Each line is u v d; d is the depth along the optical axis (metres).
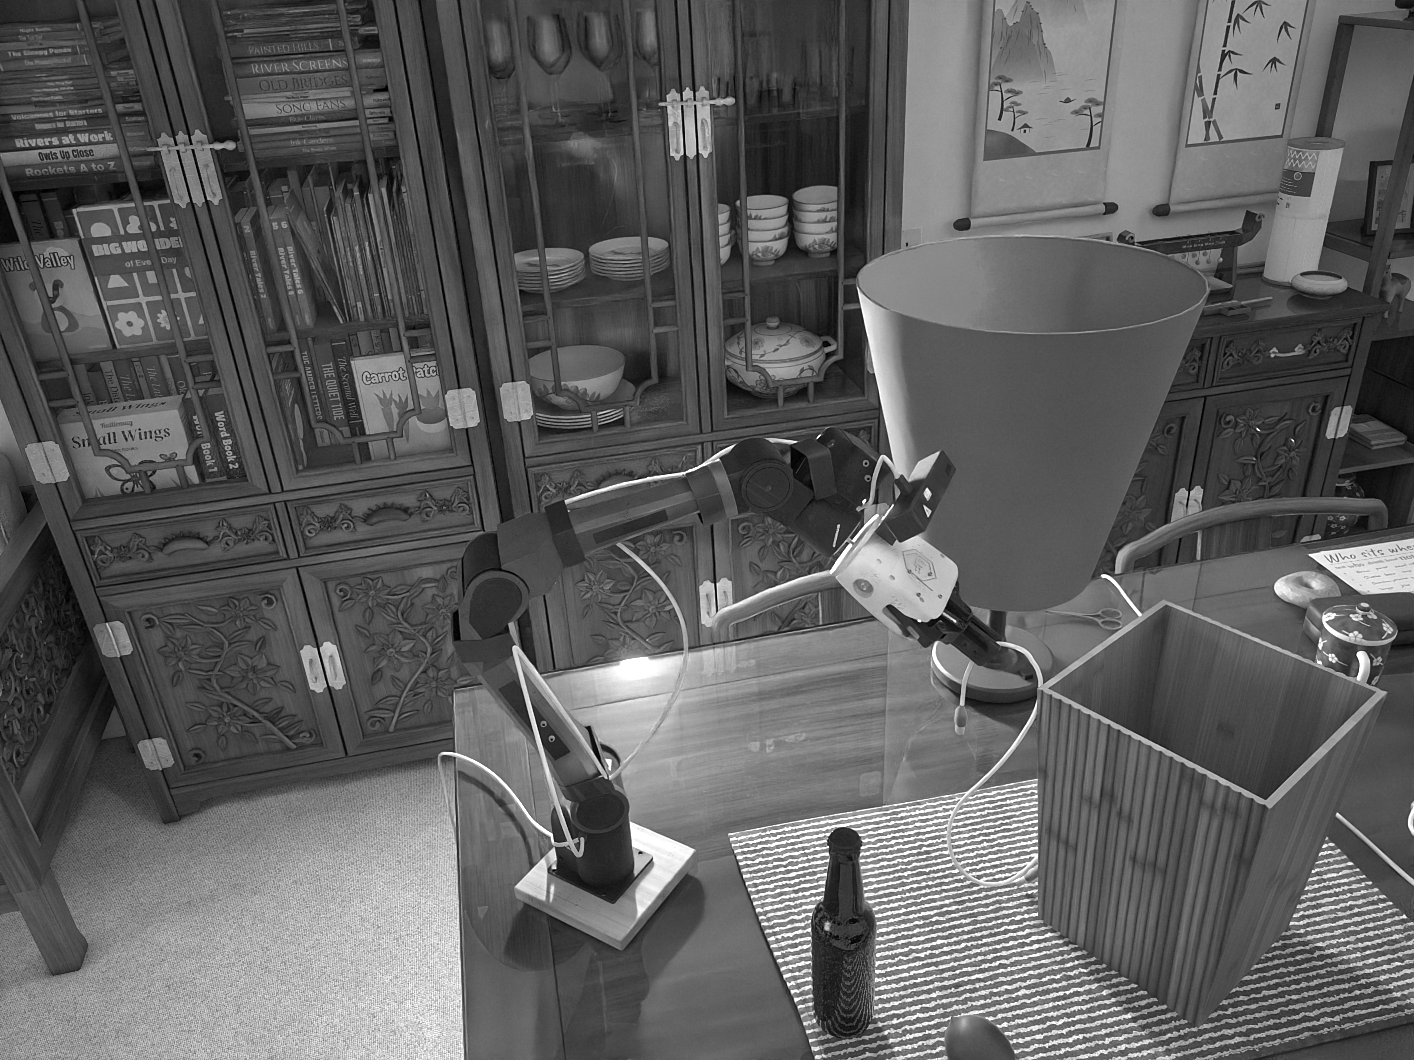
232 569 2.331
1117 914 1.083
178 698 2.453
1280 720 1.089
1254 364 2.657
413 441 2.353
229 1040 2.068
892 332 1.247
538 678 1.060
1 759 2.038
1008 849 1.271
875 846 1.286
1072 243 1.459
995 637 1.089
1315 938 1.142
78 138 1.962
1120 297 1.429
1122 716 1.159
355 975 2.183
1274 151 2.827
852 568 1.059
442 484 2.345
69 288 2.063
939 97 2.600
